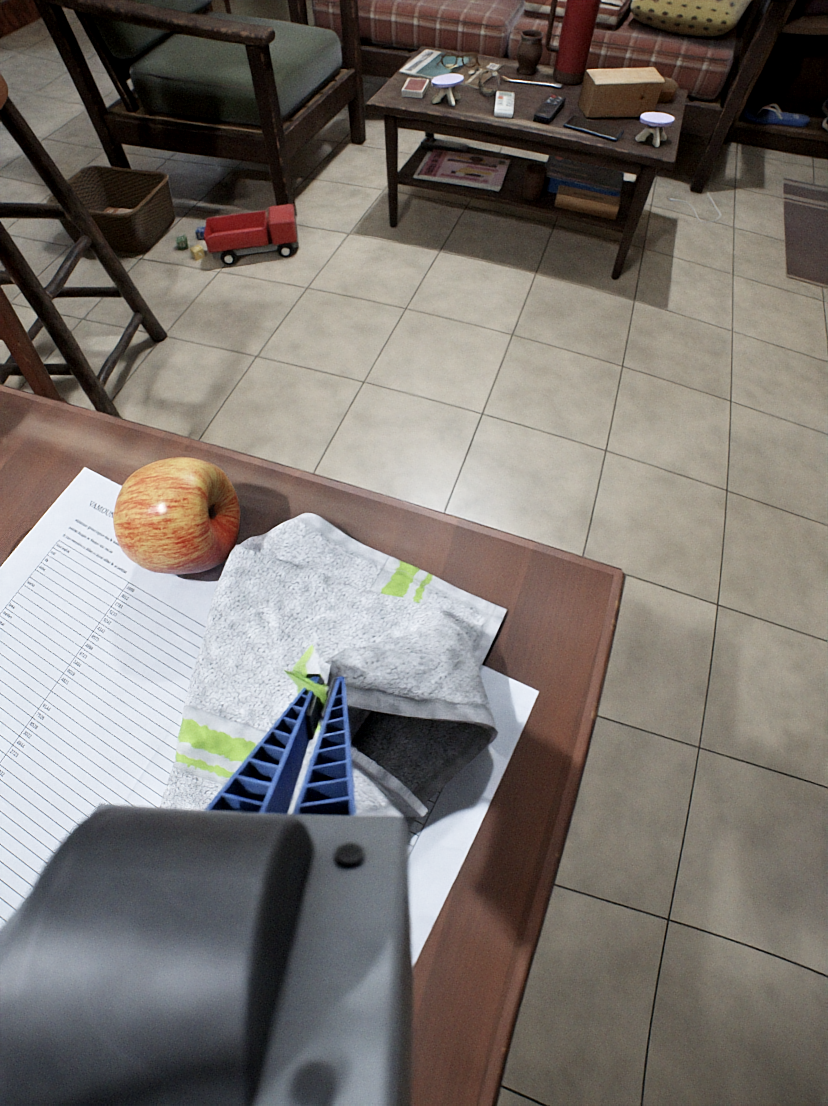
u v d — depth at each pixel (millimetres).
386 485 1338
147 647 357
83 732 330
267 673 334
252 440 1400
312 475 421
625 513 1309
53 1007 68
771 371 1554
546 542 1271
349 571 378
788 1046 830
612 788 1027
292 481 418
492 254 1775
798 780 1024
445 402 1460
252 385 1488
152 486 324
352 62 1883
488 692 346
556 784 322
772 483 1360
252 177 2028
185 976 69
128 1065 66
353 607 356
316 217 1879
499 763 327
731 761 1045
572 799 319
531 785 322
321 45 1724
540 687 349
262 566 350
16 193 2006
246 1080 66
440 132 1510
